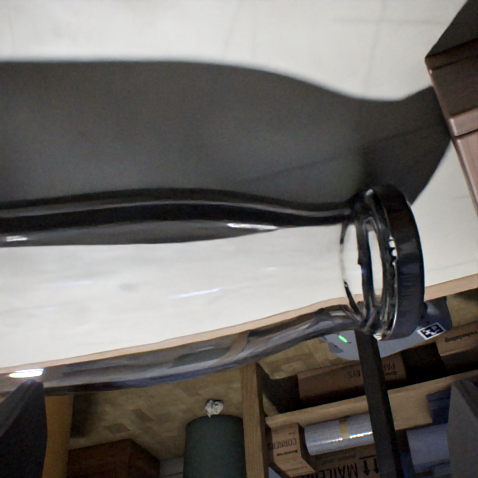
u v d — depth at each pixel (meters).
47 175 0.209
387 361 2.084
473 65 0.172
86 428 2.408
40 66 0.177
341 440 2.023
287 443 1.978
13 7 0.163
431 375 2.240
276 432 2.012
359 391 2.095
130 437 2.487
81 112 0.190
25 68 0.177
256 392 2.004
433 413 1.905
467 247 0.250
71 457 2.530
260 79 0.185
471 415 0.105
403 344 1.744
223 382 2.185
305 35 0.175
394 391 1.908
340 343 1.719
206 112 0.193
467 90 0.168
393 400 1.933
